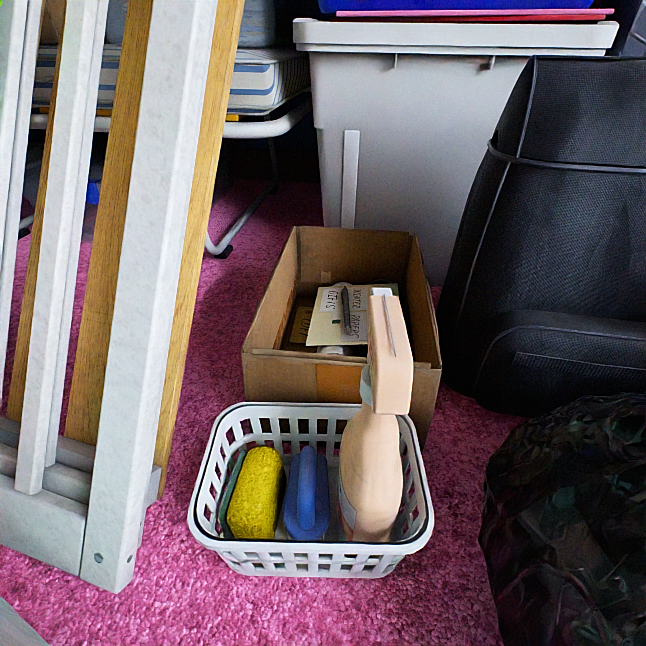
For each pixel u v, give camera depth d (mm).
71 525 358
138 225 325
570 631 243
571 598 251
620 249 390
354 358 397
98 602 357
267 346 508
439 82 562
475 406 548
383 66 560
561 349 412
